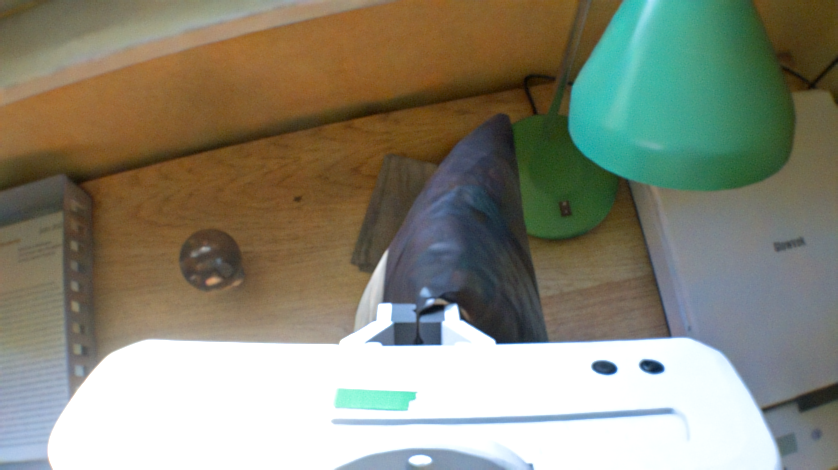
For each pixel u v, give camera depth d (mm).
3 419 593
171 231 655
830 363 508
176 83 570
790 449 500
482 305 238
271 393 158
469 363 174
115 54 390
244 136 707
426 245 265
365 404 155
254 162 673
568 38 460
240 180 668
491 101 678
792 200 556
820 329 518
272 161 672
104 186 677
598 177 625
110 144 650
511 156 375
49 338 618
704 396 154
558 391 160
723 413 146
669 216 558
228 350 179
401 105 712
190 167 676
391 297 287
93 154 662
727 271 540
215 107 630
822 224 547
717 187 261
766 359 514
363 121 679
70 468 117
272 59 570
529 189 622
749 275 538
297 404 154
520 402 156
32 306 629
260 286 632
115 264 648
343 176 662
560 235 616
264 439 144
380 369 171
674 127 256
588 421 151
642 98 262
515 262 297
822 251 539
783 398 503
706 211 558
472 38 601
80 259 620
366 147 670
